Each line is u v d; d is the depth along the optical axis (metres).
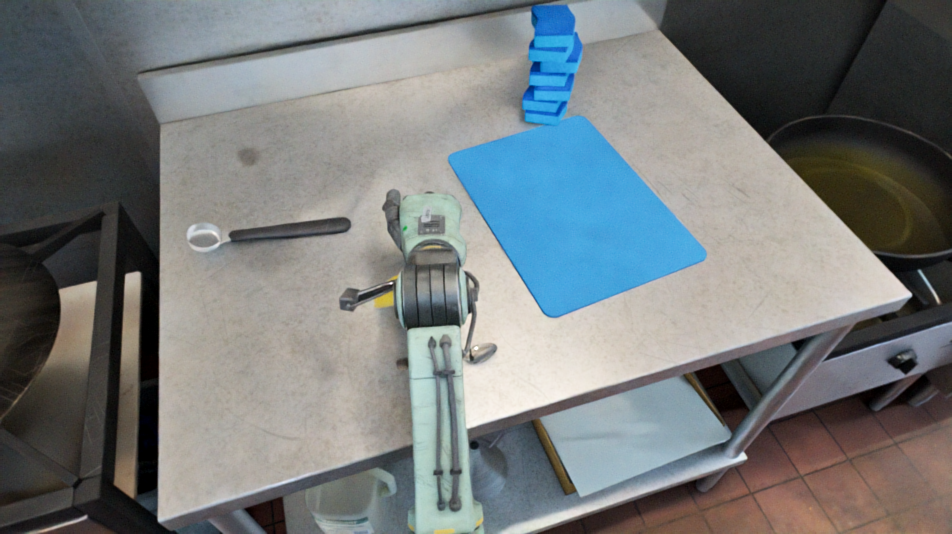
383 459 0.780
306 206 1.041
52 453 1.057
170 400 0.817
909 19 1.464
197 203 1.048
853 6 1.537
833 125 1.454
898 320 1.230
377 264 0.959
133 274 1.301
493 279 0.938
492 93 1.235
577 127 1.158
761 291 0.918
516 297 0.916
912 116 1.515
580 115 1.187
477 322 0.889
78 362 1.168
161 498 0.736
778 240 0.981
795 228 0.997
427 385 0.601
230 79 1.157
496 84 1.254
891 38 1.519
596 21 1.307
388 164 1.105
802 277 0.934
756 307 0.900
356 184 1.073
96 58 1.079
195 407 0.810
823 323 0.888
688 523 1.570
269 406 0.809
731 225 1.003
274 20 1.125
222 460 0.764
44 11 1.003
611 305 0.905
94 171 1.245
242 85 1.173
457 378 0.602
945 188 1.358
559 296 0.911
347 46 1.178
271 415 0.801
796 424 1.737
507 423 0.814
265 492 0.747
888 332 1.213
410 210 0.779
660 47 1.332
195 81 1.139
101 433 0.895
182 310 0.908
